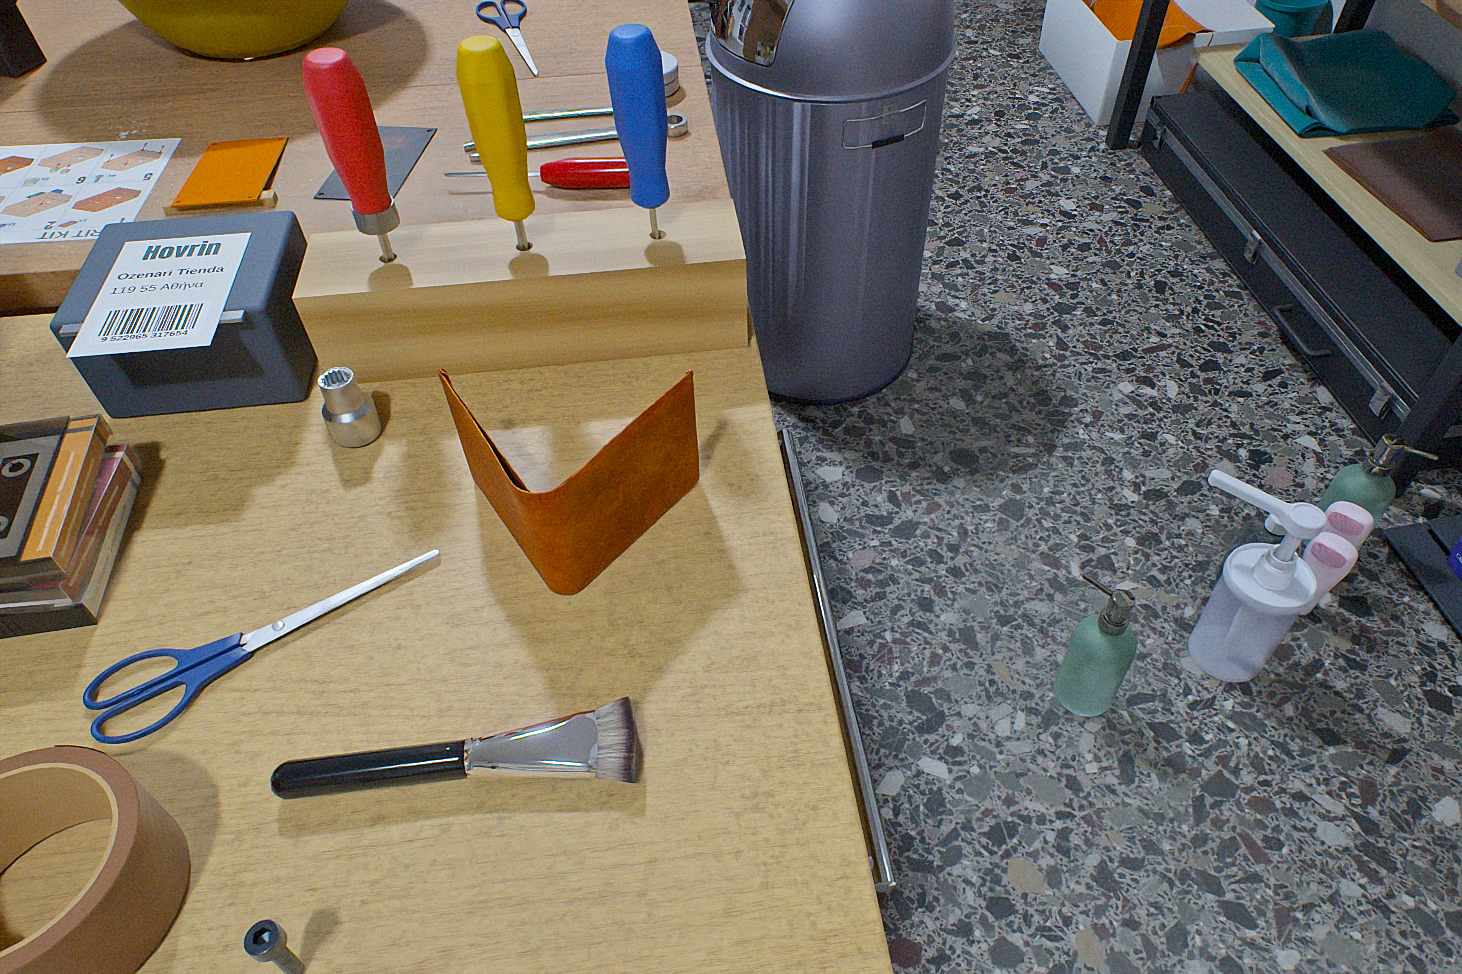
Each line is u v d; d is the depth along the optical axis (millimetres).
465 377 658
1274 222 1871
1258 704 1333
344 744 477
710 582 537
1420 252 1653
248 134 847
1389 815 1228
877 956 406
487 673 502
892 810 1245
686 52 936
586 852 438
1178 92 2353
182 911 427
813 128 1383
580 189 776
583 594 534
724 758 467
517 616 525
